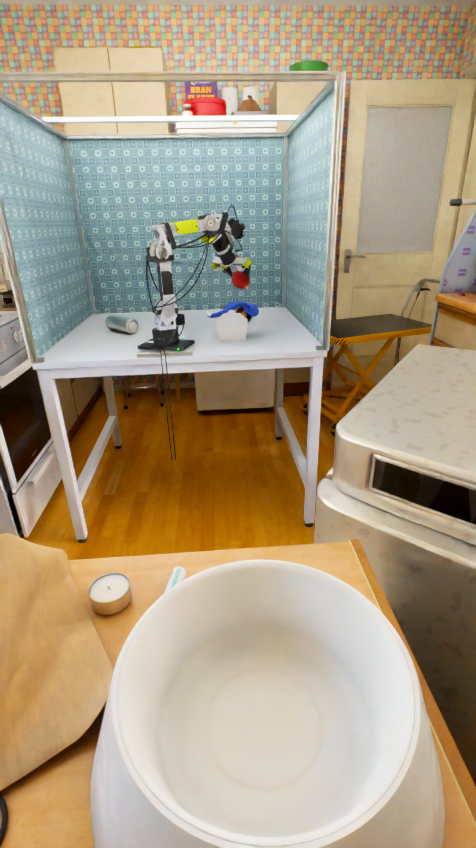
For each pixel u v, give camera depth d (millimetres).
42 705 320
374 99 2689
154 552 1808
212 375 2942
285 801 261
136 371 1576
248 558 474
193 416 3075
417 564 533
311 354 1594
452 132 2777
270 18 2669
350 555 475
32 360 1519
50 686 332
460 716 572
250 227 2245
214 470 2397
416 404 670
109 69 2463
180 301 2369
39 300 1625
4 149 1403
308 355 1594
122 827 227
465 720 570
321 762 279
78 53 2423
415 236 3040
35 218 1630
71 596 427
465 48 2771
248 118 1819
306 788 266
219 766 278
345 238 3014
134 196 2144
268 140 2093
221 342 1731
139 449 2641
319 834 198
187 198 2166
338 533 602
